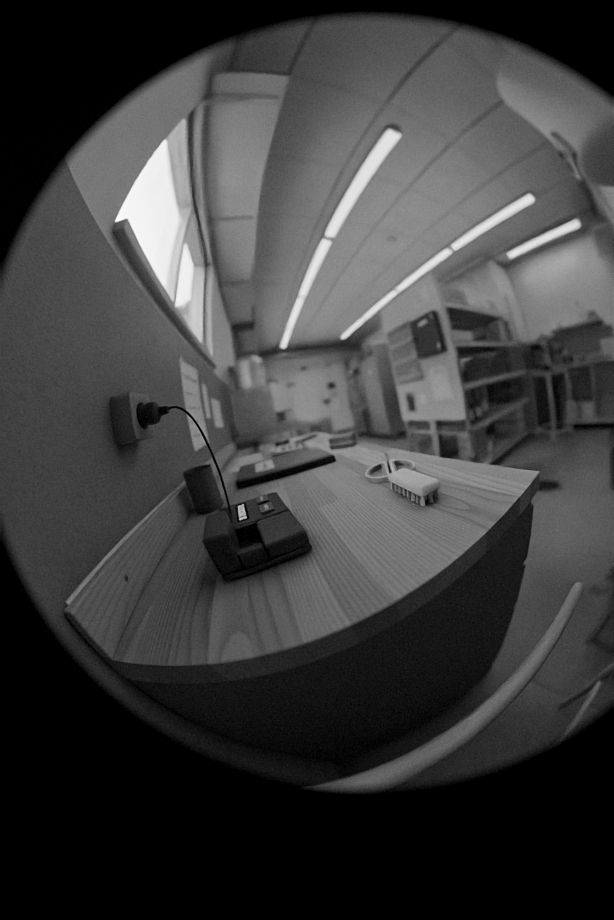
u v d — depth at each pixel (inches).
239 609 4.87
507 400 92.93
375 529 10.13
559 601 16.55
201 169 15.55
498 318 95.22
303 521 12.00
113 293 6.43
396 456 22.47
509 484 10.81
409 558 7.42
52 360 2.37
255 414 56.99
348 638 4.39
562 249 72.59
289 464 23.79
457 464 16.31
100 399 5.92
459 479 13.61
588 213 43.12
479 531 7.84
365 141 30.50
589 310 72.09
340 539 9.68
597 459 49.06
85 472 3.91
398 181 47.12
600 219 35.05
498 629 9.64
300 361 235.46
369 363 175.17
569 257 71.09
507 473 12.20
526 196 45.84
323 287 114.32
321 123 22.72
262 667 2.91
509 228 70.31
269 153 27.97
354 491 15.61
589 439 65.07
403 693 5.09
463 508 10.07
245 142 15.38
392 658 5.03
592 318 68.76
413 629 5.59
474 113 18.01
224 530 7.03
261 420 57.70
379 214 63.32
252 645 3.37
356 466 21.79
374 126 25.57
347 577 6.86
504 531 8.48
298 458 26.19
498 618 9.27
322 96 14.74
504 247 87.56
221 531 6.89
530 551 30.68
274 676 2.96
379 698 4.41
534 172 33.65
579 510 33.88
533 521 39.05
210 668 2.10
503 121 17.86
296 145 27.97
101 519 4.00
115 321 7.17
